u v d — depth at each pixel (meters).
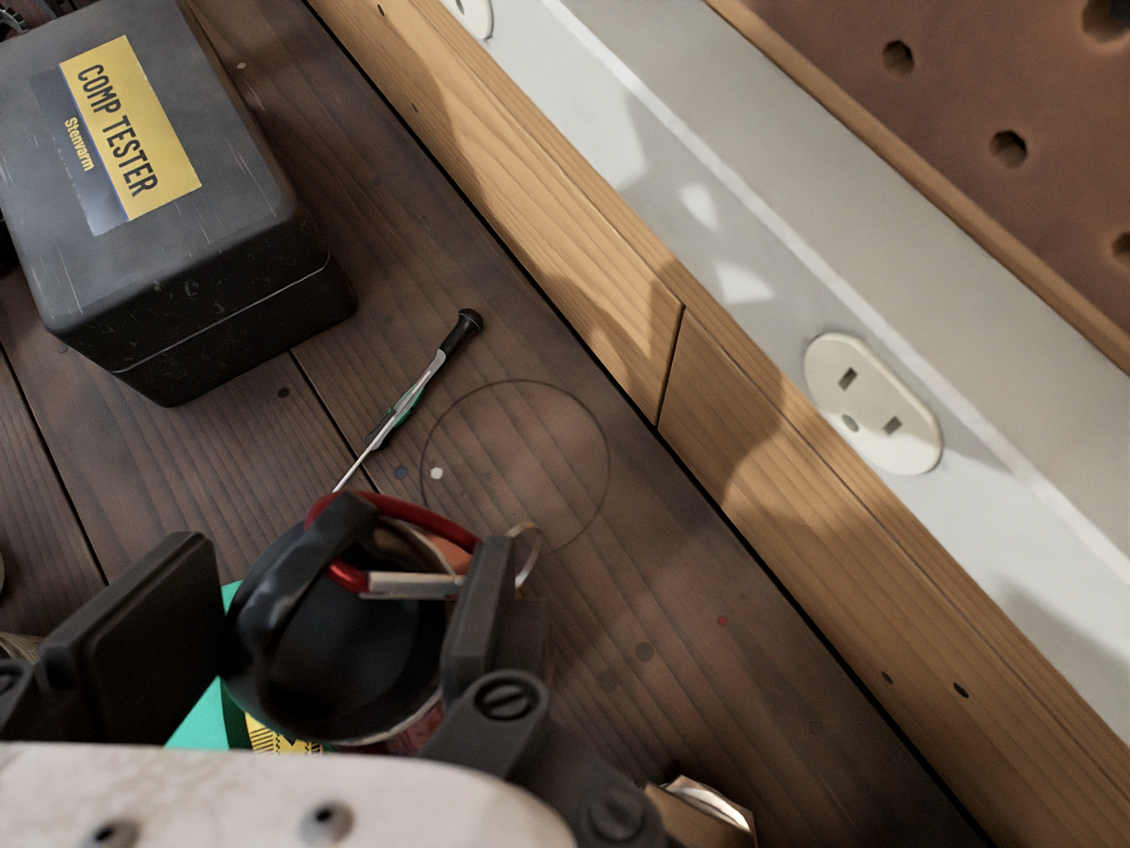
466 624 0.114
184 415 0.418
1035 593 0.138
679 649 0.357
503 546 0.138
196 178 0.354
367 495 0.145
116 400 0.423
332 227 0.461
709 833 0.239
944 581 0.224
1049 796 0.247
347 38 0.493
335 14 0.483
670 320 0.292
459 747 0.093
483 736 0.095
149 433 0.414
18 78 0.385
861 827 0.326
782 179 0.146
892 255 0.138
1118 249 0.116
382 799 0.068
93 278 0.335
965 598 0.219
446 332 0.429
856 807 0.329
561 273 0.382
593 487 0.390
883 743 0.338
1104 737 0.198
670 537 0.378
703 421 0.326
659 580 0.370
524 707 0.101
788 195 0.144
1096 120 0.106
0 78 0.386
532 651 0.120
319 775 0.071
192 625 0.140
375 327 0.433
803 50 0.147
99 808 0.067
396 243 0.455
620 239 0.288
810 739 0.340
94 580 0.384
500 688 0.104
